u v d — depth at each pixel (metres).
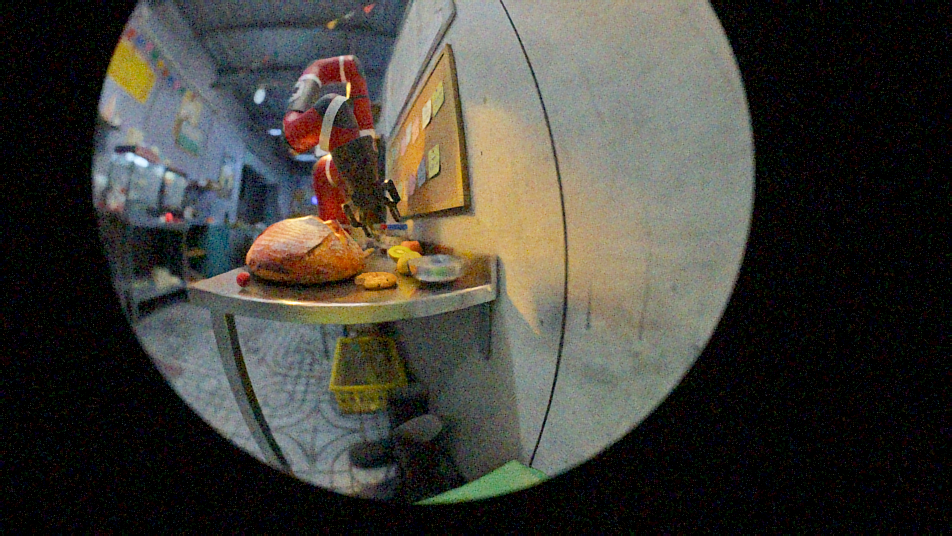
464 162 0.421
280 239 0.283
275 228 0.311
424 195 0.626
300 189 6.358
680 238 0.078
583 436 0.070
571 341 0.152
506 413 0.191
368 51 2.295
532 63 0.248
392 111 1.259
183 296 0.951
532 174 0.256
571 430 0.087
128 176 0.510
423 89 0.682
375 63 2.540
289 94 2.949
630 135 0.130
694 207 0.070
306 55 2.184
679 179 0.085
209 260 1.510
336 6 1.580
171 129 1.224
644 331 0.083
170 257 1.011
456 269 0.294
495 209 0.328
